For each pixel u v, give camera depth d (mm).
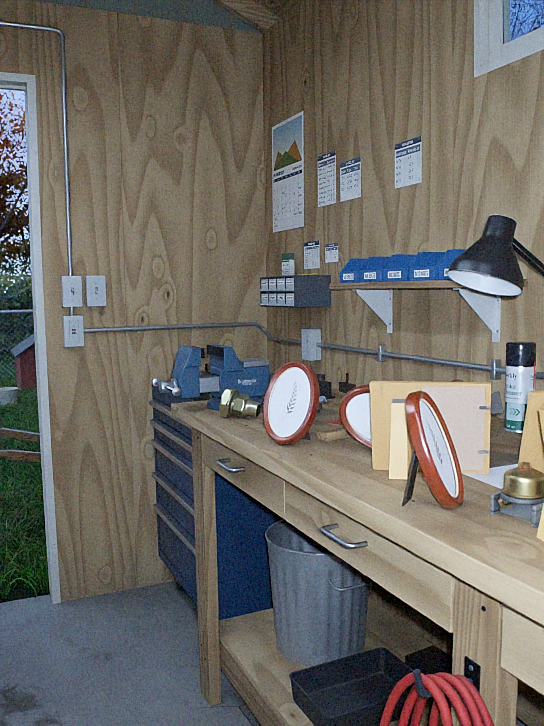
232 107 2759
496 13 1616
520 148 1544
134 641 2336
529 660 784
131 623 2466
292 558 1740
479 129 1662
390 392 1142
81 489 2633
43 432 2554
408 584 1004
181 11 2727
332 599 1743
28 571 2822
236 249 2821
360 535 1123
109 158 2569
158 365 2723
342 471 1190
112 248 2604
